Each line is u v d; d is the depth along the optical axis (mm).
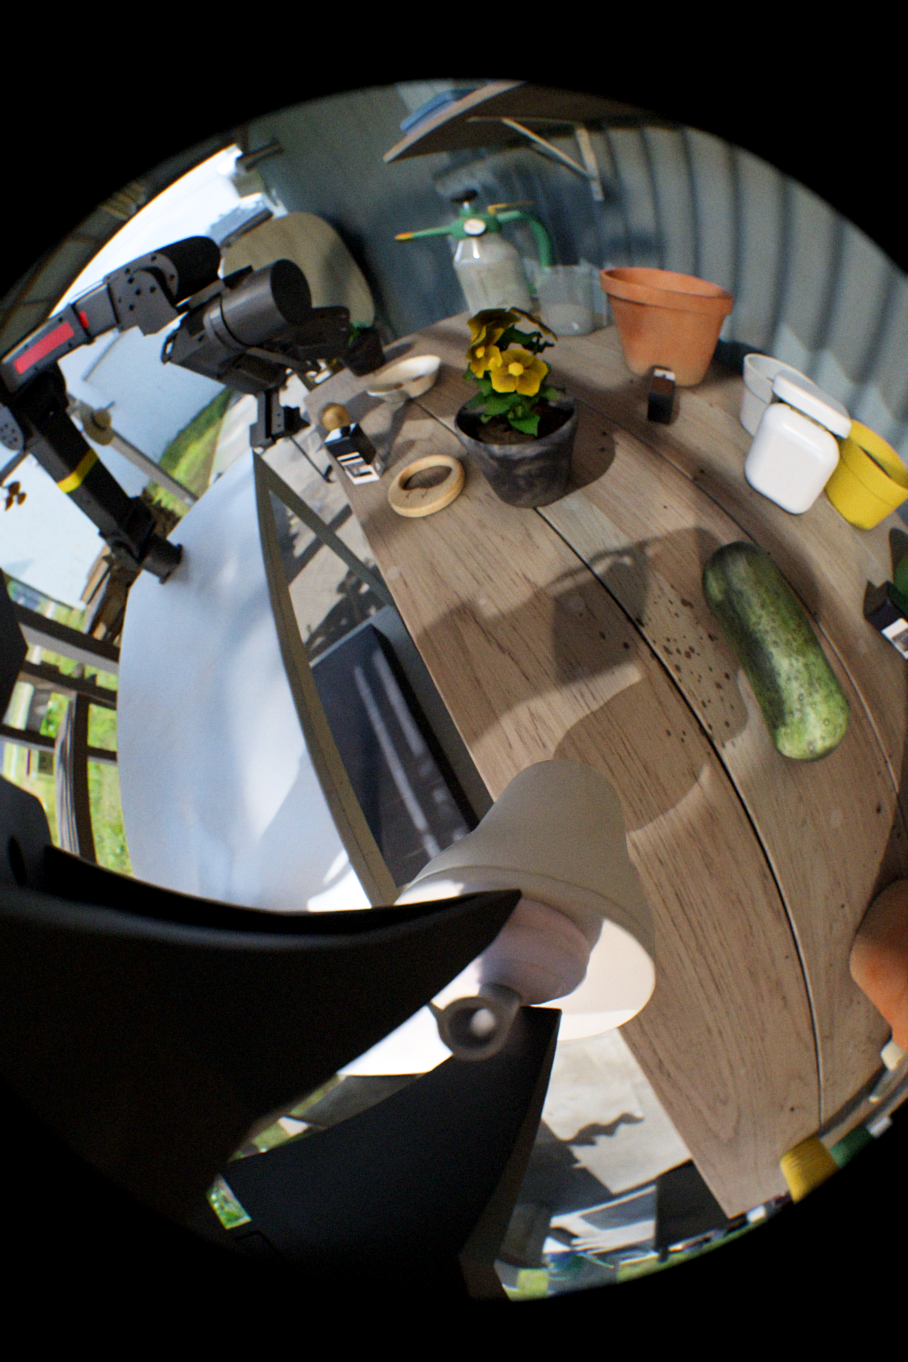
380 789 745
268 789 236
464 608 245
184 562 394
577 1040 688
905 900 61
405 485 301
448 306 678
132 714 349
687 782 174
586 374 285
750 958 127
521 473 203
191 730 286
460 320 426
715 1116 74
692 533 208
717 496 208
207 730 276
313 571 1455
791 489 157
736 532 197
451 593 252
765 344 166
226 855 235
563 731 205
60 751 530
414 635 252
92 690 584
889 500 101
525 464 193
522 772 148
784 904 131
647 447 237
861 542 153
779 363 138
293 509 576
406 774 737
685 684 188
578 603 222
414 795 719
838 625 155
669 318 162
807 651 123
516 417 198
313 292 670
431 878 73
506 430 209
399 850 697
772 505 190
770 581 138
